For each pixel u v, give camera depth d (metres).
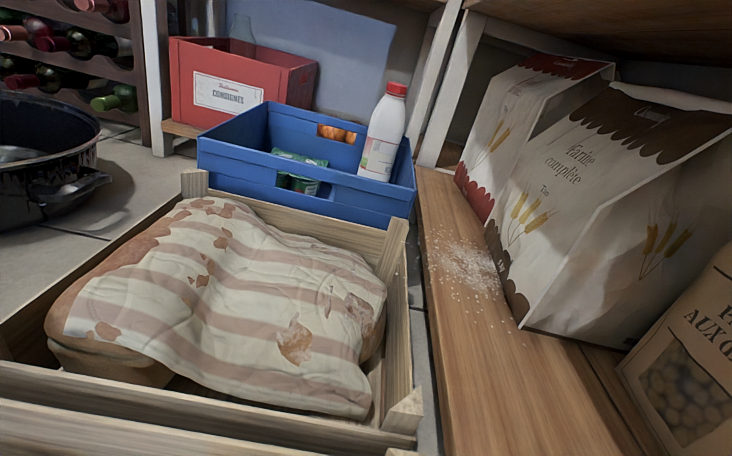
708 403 0.270
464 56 0.703
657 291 0.345
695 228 0.328
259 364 0.336
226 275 0.370
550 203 0.407
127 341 0.266
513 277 0.408
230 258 0.383
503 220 0.487
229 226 0.404
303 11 0.988
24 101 0.657
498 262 0.491
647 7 0.314
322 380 0.342
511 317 0.408
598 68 0.493
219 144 0.480
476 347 0.350
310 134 0.780
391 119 0.671
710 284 0.288
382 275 0.547
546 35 0.679
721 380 0.267
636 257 0.325
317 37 1.021
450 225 0.582
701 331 0.288
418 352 0.533
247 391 0.319
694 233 0.330
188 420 0.253
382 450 0.265
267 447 0.228
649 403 0.315
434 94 1.062
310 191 0.701
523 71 0.646
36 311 0.281
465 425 0.272
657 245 0.324
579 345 0.398
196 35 1.026
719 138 0.276
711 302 0.285
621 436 0.301
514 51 0.995
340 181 0.503
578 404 0.320
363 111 1.126
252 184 0.514
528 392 0.317
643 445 0.299
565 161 0.414
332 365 0.338
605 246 0.320
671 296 0.346
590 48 0.688
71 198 0.508
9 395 0.245
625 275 0.338
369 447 0.264
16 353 0.271
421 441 0.413
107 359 0.277
